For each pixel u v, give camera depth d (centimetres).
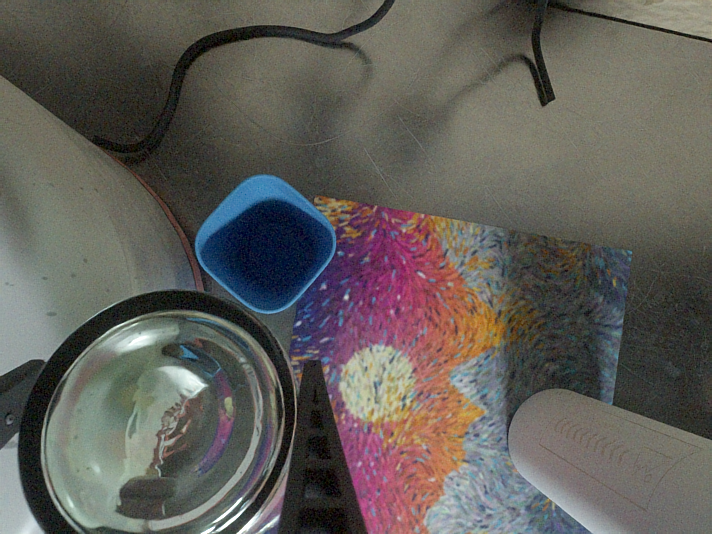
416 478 41.4
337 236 41.5
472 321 42.3
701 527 22.5
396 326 41.7
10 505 19.0
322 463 11.6
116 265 21.8
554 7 45.2
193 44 40.3
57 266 19.8
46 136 21.6
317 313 41.1
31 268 19.4
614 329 43.6
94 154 26.8
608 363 43.4
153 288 25.6
